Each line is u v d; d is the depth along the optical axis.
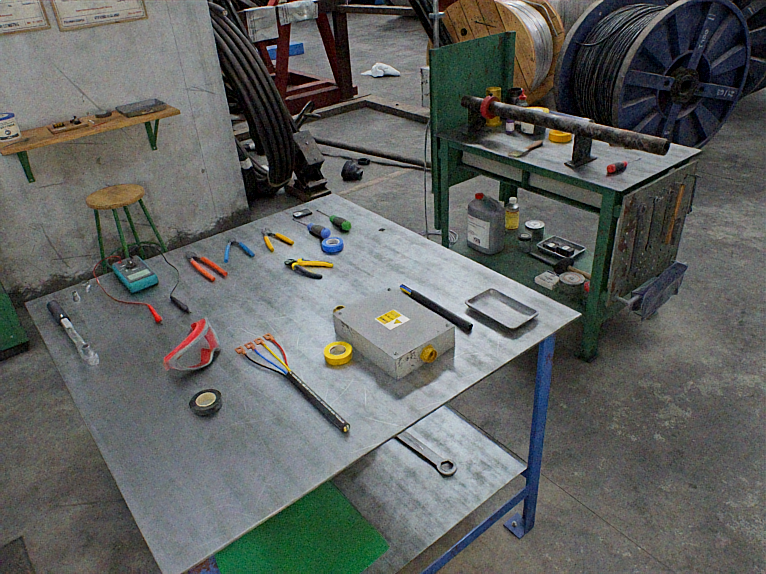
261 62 3.511
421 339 1.317
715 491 1.993
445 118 2.869
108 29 3.038
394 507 1.727
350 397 1.259
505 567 1.811
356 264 1.744
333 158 5.035
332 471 1.093
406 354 1.281
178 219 3.674
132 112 3.035
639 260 2.439
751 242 3.385
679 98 4.170
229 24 3.511
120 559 1.918
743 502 1.950
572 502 1.992
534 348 2.699
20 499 2.152
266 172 4.436
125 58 3.139
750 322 2.759
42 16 2.837
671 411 2.315
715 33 4.066
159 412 1.258
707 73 4.190
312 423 1.201
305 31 11.061
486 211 2.945
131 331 1.523
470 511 1.699
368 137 5.458
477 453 1.878
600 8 4.350
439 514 1.697
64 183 3.188
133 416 1.252
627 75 3.903
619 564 1.795
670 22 3.885
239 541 1.658
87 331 1.536
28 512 2.101
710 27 3.975
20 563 1.926
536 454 1.715
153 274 1.701
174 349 1.445
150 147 3.398
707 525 1.887
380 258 1.765
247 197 4.347
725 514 1.917
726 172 4.252
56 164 3.128
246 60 3.568
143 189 3.199
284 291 1.641
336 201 2.145
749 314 2.812
